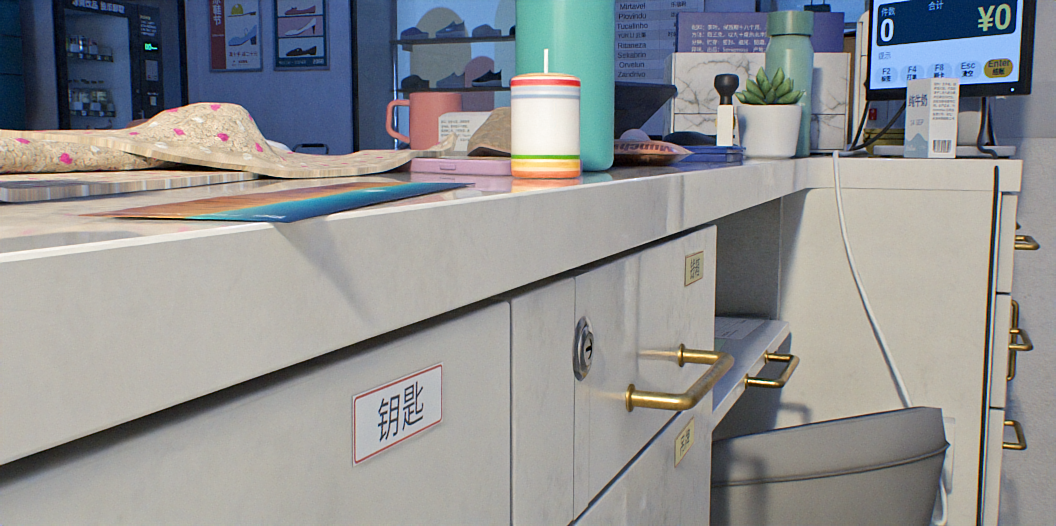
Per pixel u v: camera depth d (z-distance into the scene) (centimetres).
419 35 828.9
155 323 22.4
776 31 141.1
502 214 40.0
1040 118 201.3
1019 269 205.8
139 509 22.4
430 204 34.3
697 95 169.6
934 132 131.9
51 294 19.7
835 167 131.5
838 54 168.1
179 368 23.1
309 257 27.8
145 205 32.5
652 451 64.8
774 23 141.3
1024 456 209.4
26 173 45.5
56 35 625.1
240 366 25.2
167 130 51.0
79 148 47.0
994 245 126.9
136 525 22.4
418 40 821.0
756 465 97.6
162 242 22.4
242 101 837.6
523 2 68.9
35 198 33.4
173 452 23.4
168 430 23.3
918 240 130.7
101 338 20.9
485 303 40.7
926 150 132.3
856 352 135.1
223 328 24.5
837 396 136.7
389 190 40.6
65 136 47.9
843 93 168.9
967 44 141.5
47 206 30.9
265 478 26.7
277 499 27.2
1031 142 202.4
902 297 132.2
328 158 68.6
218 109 53.4
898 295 132.3
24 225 24.8
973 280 128.7
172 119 51.8
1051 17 198.6
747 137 132.0
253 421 26.1
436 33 821.8
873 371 134.6
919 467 102.6
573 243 48.1
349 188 42.2
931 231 129.9
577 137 56.8
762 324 130.3
